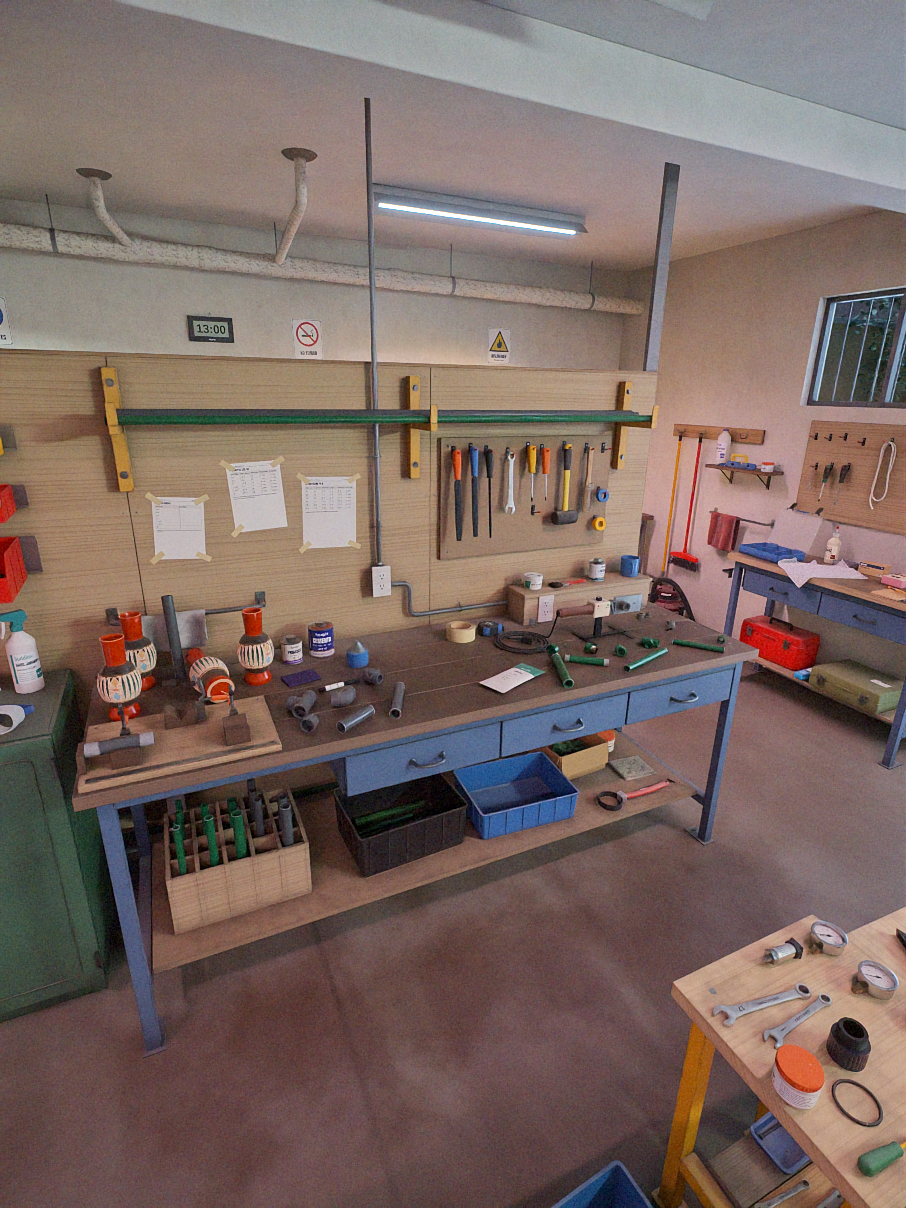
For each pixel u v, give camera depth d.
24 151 2.608
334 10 1.430
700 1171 1.324
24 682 1.782
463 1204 1.424
